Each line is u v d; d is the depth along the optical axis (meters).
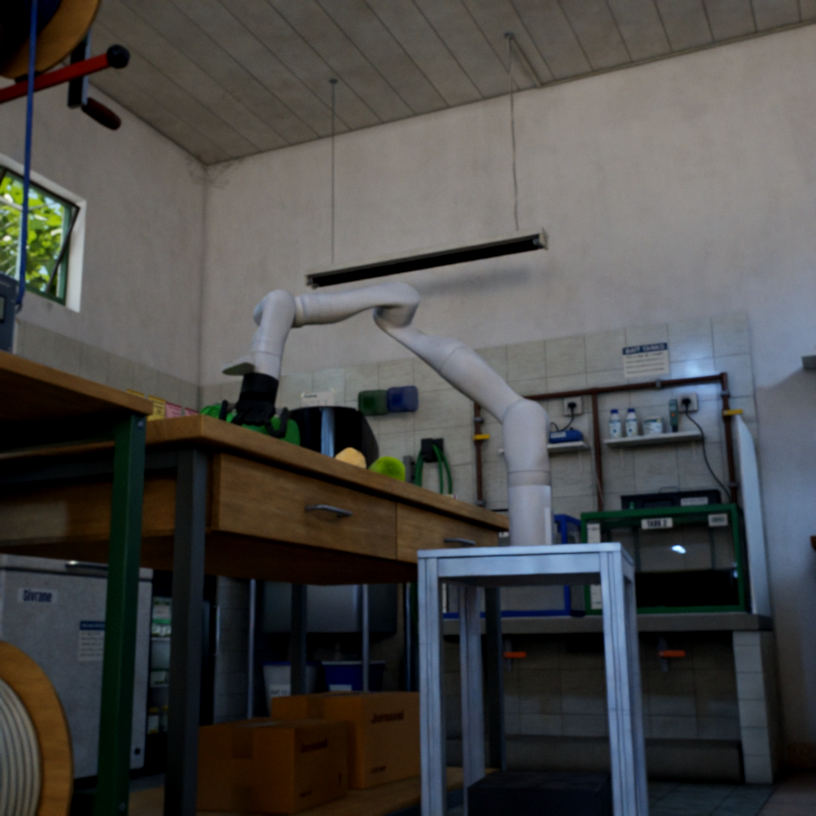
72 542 1.707
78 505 1.704
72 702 3.827
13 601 3.617
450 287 5.394
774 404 4.593
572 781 2.013
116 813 1.243
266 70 5.234
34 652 3.681
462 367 2.250
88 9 1.491
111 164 5.425
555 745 4.094
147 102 5.526
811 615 4.353
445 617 4.436
